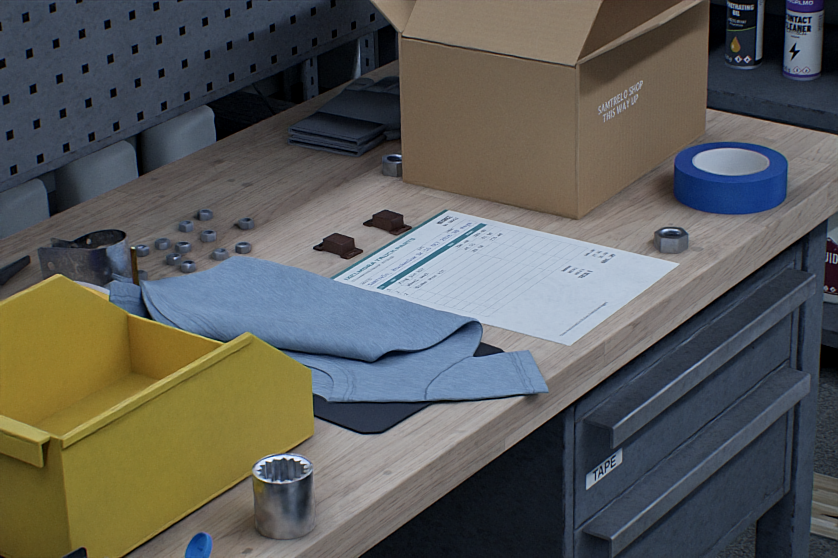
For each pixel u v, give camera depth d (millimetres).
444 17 2282
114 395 1899
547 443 2093
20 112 2199
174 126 4109
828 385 3861
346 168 2409
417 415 1868
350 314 2023
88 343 1885
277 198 2333
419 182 2355
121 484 1638
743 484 2449
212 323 1987
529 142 2255
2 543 1658
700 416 2316
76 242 2135
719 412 2353
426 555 2247
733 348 2264
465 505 2188
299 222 2270
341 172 2398
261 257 2188
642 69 2311
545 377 1928
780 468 2526
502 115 2261
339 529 1704
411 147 2343
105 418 1601
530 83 2227
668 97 2381
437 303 2075
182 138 4109
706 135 2476
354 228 2251
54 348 1851
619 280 2113
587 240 2207
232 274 2118
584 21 2207
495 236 2221
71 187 3953
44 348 1840
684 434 2293
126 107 2328
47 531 1618
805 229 2310
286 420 1794
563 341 1992
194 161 2441
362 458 1800
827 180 2341
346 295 2056
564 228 2237
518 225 2248
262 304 2057
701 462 2268
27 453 1579
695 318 2253
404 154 2352
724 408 2361
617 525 2155
